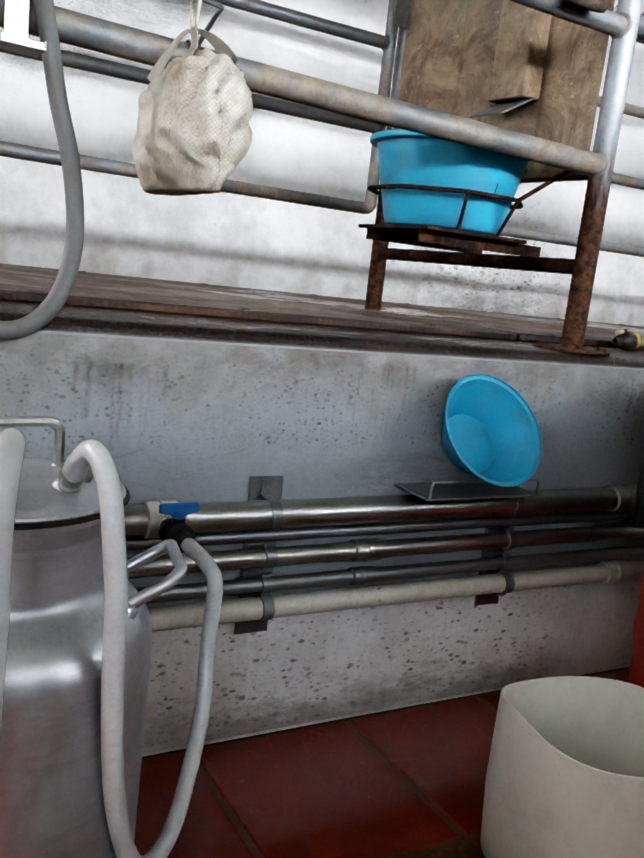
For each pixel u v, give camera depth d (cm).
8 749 81.7
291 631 160.9
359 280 339.1
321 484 157.2
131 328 134.4
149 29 281.2
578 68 186.7
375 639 171.1
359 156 327.7
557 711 142.1
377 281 254.8
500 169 179.0
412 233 198.5
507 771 127.4
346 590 158.7
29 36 264.8
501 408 168.7
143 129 126.3
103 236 287.7
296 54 307.2
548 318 370.9
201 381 141.6
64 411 131.7
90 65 204.6
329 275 332.1
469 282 365.4
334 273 333.0
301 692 165.0
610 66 178.7
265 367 146.7
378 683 173.9
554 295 390.2
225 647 154.6
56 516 83.9
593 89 183.0
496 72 201.5
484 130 164.2
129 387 135.9
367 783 150.8
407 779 153.8
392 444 163.2
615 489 189.4
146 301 161.0
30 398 128.9
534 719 140.7
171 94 115.1
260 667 159.2
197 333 139.8
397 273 347.0
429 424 166.5
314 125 316.1
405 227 182.6
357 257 336.5
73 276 126.5
